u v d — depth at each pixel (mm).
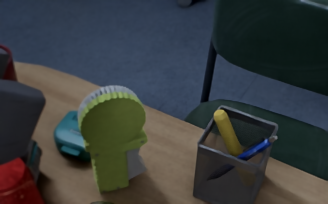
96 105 456
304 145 1043
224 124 534
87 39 2011
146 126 655
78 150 577
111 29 2088
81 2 2225
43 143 605
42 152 547
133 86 1833
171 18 2218
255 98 1891
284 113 1855
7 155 345
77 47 1962
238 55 1025
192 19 2237
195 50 2059
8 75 572
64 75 706
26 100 323
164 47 2043
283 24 916
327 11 857
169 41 2080
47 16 2105
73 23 2087
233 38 989
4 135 327
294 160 1006
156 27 2146
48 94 671
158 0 2324
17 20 2056
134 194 573
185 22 2209
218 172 534
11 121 324
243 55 1020
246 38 977
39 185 558
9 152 345
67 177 574
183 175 605
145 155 619
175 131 657
